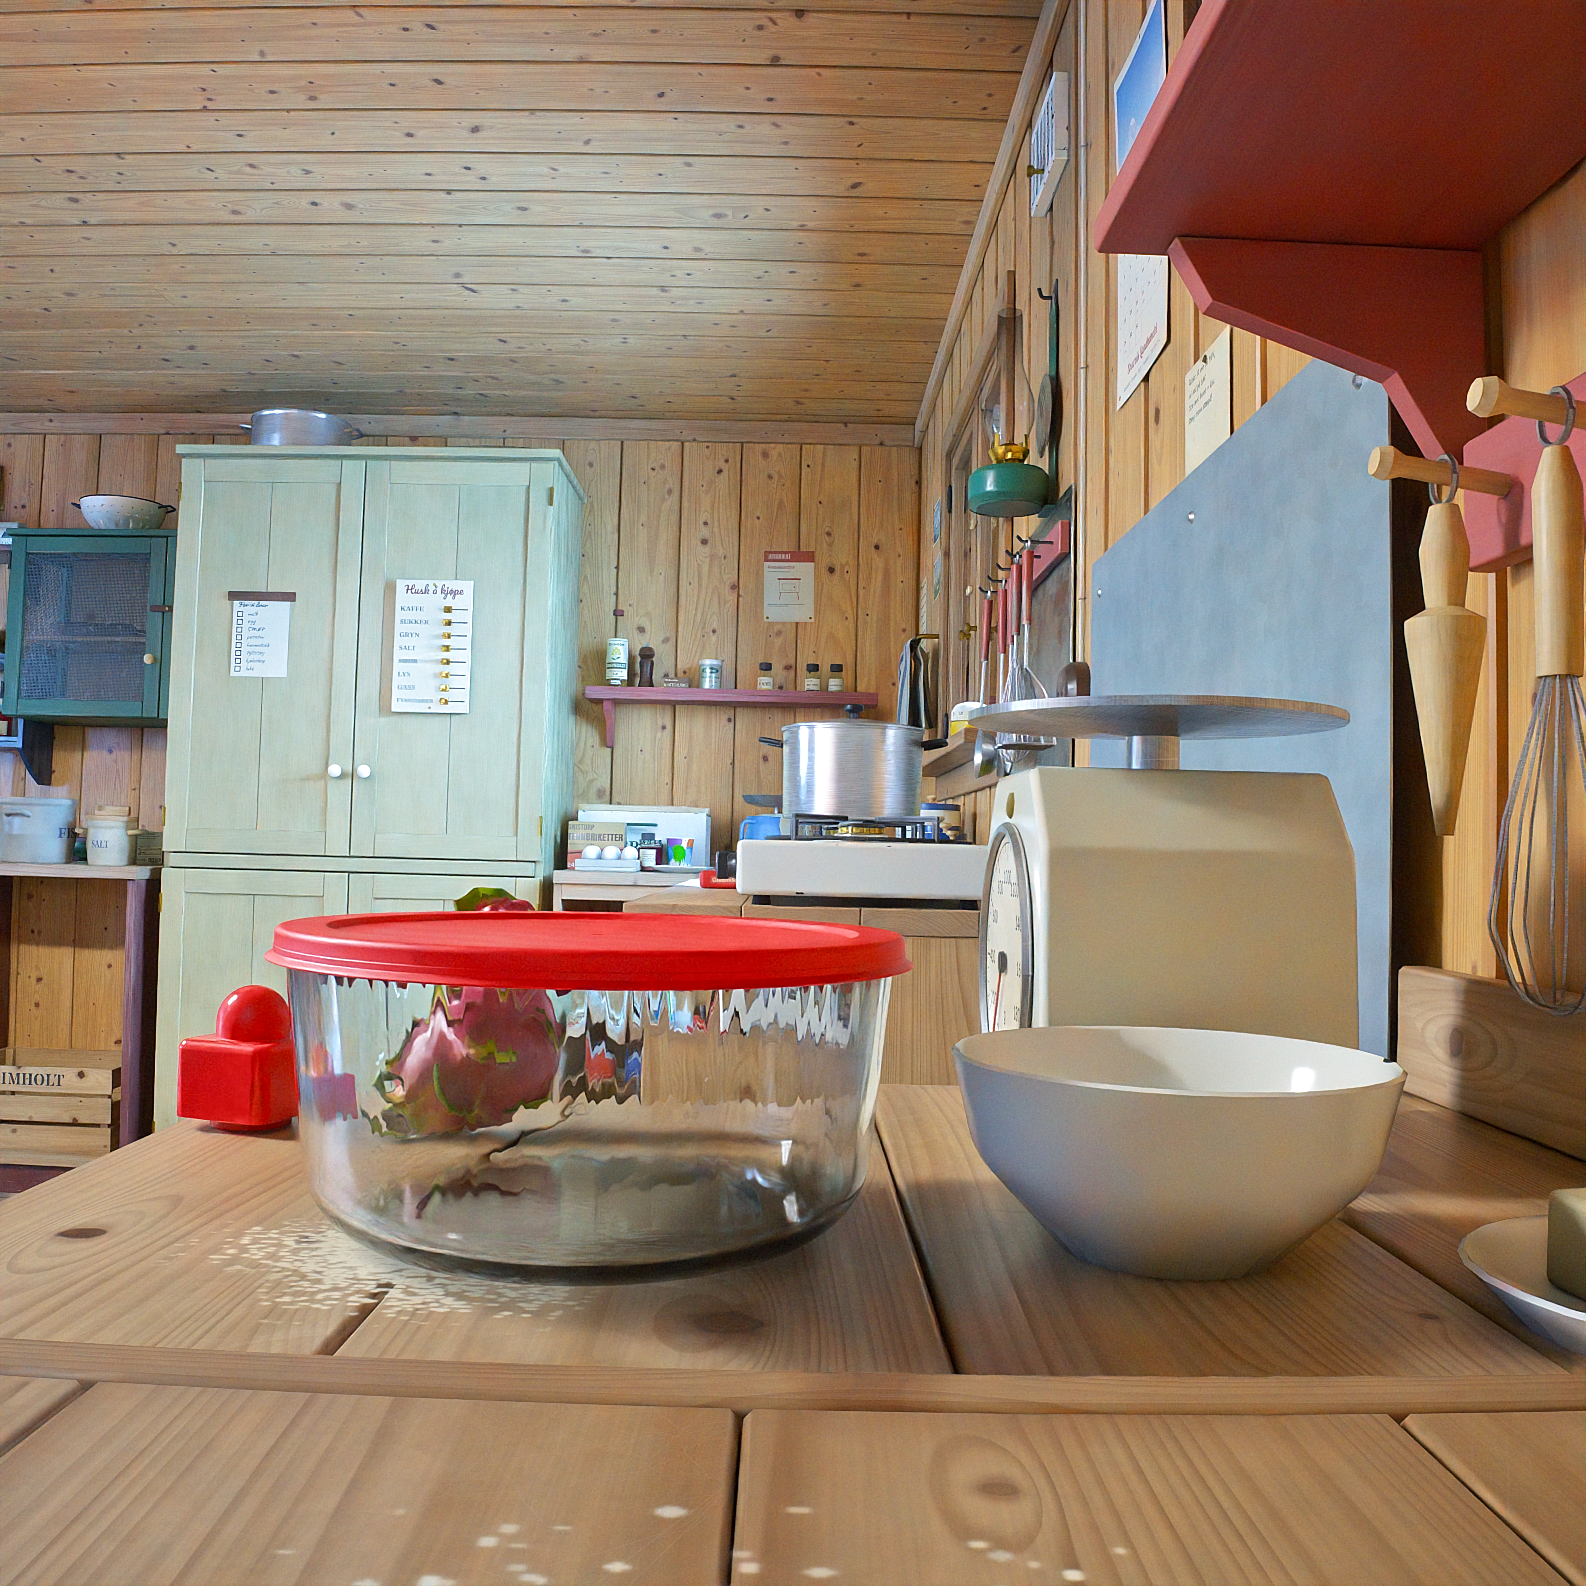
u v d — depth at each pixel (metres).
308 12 2.005
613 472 3.992
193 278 3.003
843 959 0.389
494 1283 0.381
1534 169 0.623
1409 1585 0.188
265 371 3.623
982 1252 0.427
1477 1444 0.235
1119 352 1.536
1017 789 0.601
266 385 3.730
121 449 3.990
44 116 2.298
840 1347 0.341
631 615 3.971
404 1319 0.352
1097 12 1.679
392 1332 0.342
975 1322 0.362
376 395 3.809
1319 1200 0.381
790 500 3.988
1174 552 1.204
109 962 3.925
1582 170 0.618
